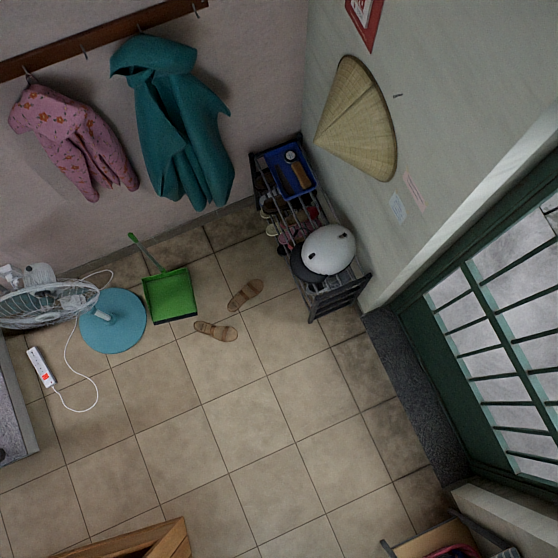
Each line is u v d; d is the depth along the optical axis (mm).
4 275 2574
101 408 2877
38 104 1497
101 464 2808
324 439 2834
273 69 1997
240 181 2798
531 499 2088
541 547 1750
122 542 2515
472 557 2508
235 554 2703
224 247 3091
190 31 1633
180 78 1660
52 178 2052
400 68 1313
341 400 2882
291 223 2598
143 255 3081
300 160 2478
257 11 1675
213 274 3052
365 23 1374
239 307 2995
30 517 2747
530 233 3105
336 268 2278
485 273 3048
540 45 834
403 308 2776
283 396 2888
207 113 1924
